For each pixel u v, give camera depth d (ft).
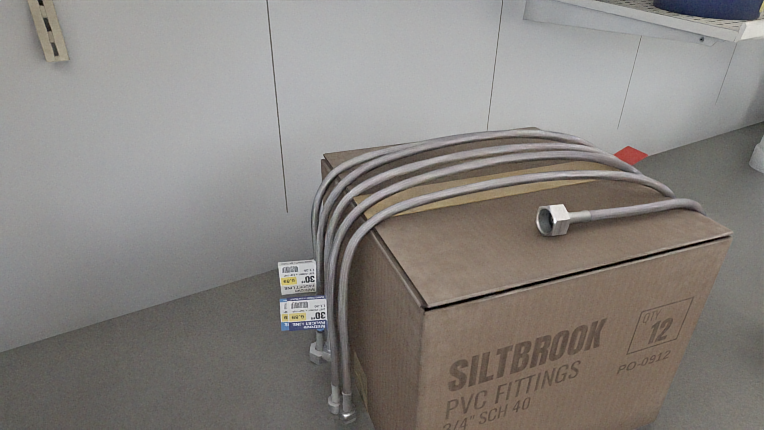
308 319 1.827
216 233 2.430
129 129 2.026
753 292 2.559
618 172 1.552
